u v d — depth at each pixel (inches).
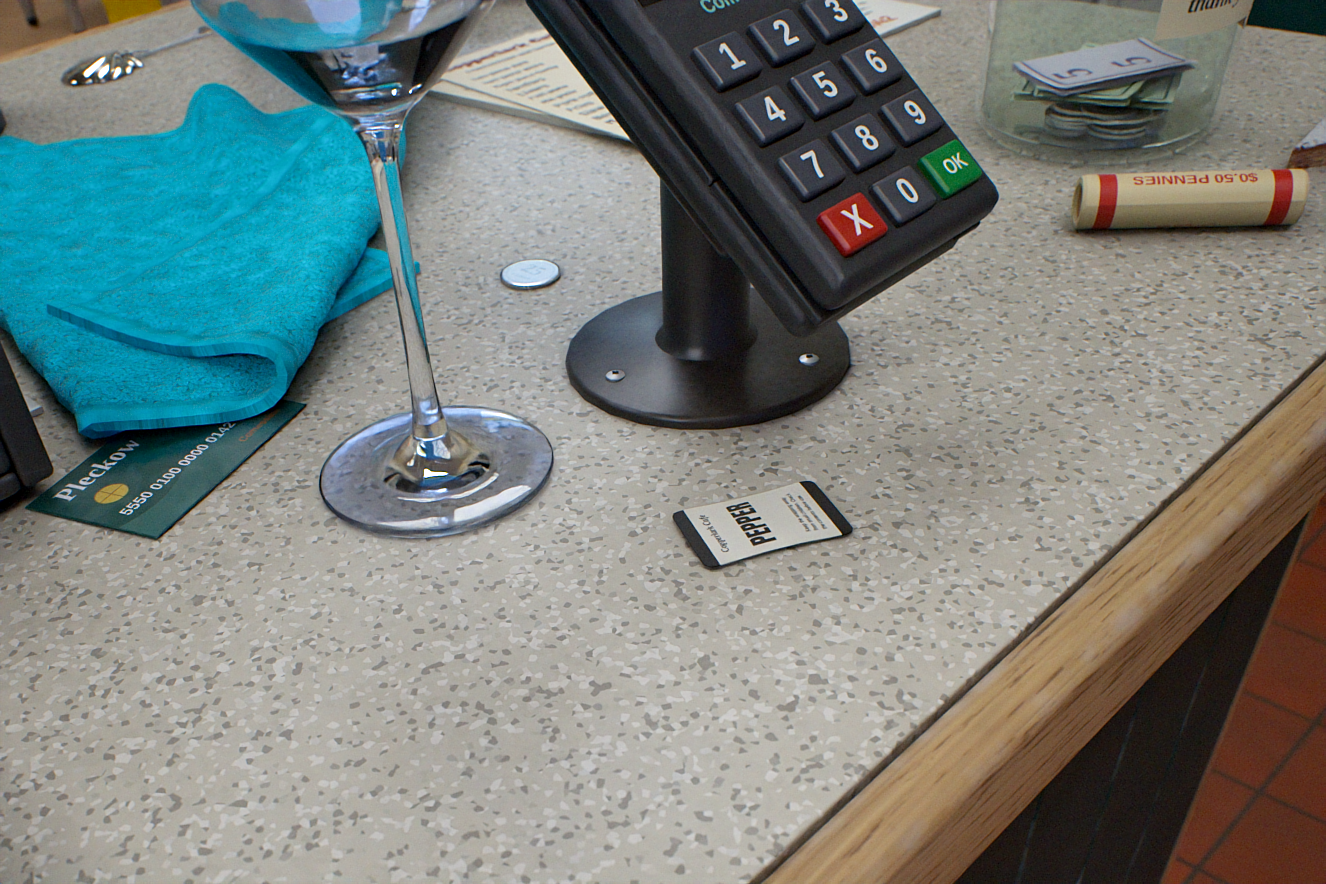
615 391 16.80
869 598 13.55
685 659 13.07
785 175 13.51
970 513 14.51
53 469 16.86
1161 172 20.94
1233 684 33.56
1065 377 16.50
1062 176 21.15
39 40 165.55
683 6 13.75
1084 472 14.92
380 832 11.67
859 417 16.19
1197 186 18.78
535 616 13.78
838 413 16.31
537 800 11.80
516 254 20.64
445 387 17.62
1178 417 15.61
